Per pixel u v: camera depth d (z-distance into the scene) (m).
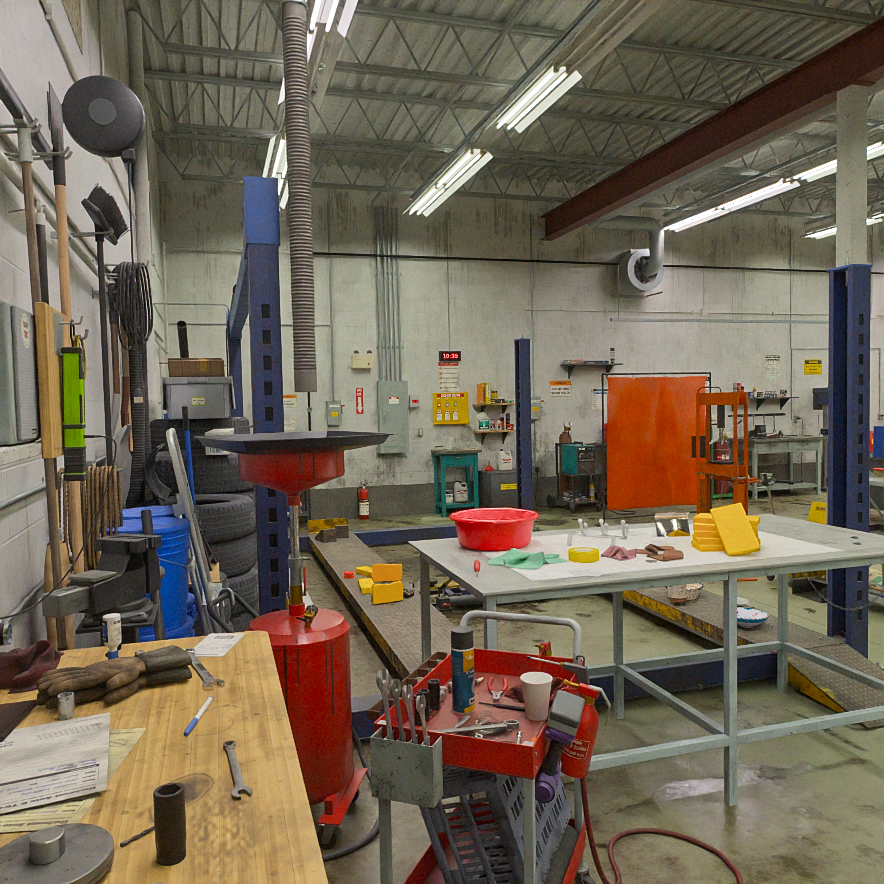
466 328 10.670
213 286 9.664
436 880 2.196
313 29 4.865
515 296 10.863
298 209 3.054
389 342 10.358
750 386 12.089
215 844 0.867
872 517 9.472
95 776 1.020
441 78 6.186
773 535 3.441
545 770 1.847
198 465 4.697
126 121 2.930
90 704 1.287
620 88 7.770
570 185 11.037
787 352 12.267
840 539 3.321
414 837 2.721
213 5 6.001
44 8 2.849
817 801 2.902
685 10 6.201
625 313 11.386
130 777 1.029
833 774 3.105
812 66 6.059
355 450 10.286
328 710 2.675
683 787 3.028
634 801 2.931
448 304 10.556
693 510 10.380
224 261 9.690
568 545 3.312
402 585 5.292
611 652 4.655
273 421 3.272
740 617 4.635
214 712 1.242
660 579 2.754
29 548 2.347
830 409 4.318
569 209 10.202
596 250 11.202
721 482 11.529
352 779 2.913
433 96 7.839
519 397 8.825
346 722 2.757
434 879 2.201
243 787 0.984
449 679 2.391
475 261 10.666
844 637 4.342
